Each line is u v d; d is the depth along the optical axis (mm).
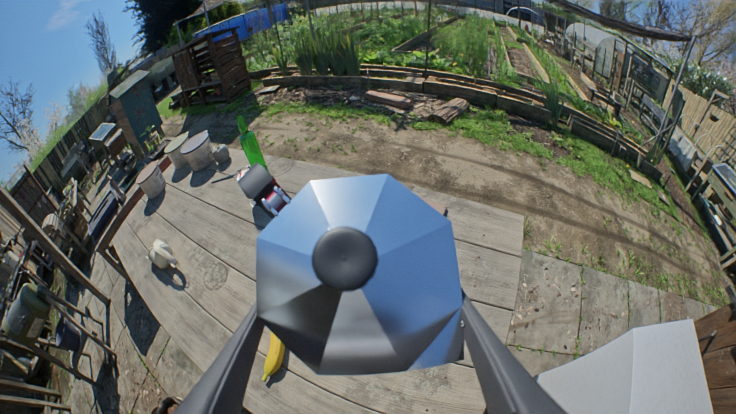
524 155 2049
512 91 2712
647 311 820
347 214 112
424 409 388
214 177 936
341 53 3027
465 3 10692
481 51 2678
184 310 559
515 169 1935
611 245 1305
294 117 2835
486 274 571
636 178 1687
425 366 93
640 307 877
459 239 648
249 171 127
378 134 2392
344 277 77
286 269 106
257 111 3147
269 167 924
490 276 565
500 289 539
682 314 572
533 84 2841
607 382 295
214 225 761
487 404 63
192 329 522
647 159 1684
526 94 2630
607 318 967
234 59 3474
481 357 76
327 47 2962
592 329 968
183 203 859
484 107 2675
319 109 2859
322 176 854
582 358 490
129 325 1210
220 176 934
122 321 1222
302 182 845
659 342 212
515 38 6316
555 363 926
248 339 90
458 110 2483
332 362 94
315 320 97
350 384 441
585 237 1406
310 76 3383
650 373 177
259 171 124
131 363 986
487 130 2320
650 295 884
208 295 593
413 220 113
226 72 3564
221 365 70
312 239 108
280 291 104
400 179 1962
